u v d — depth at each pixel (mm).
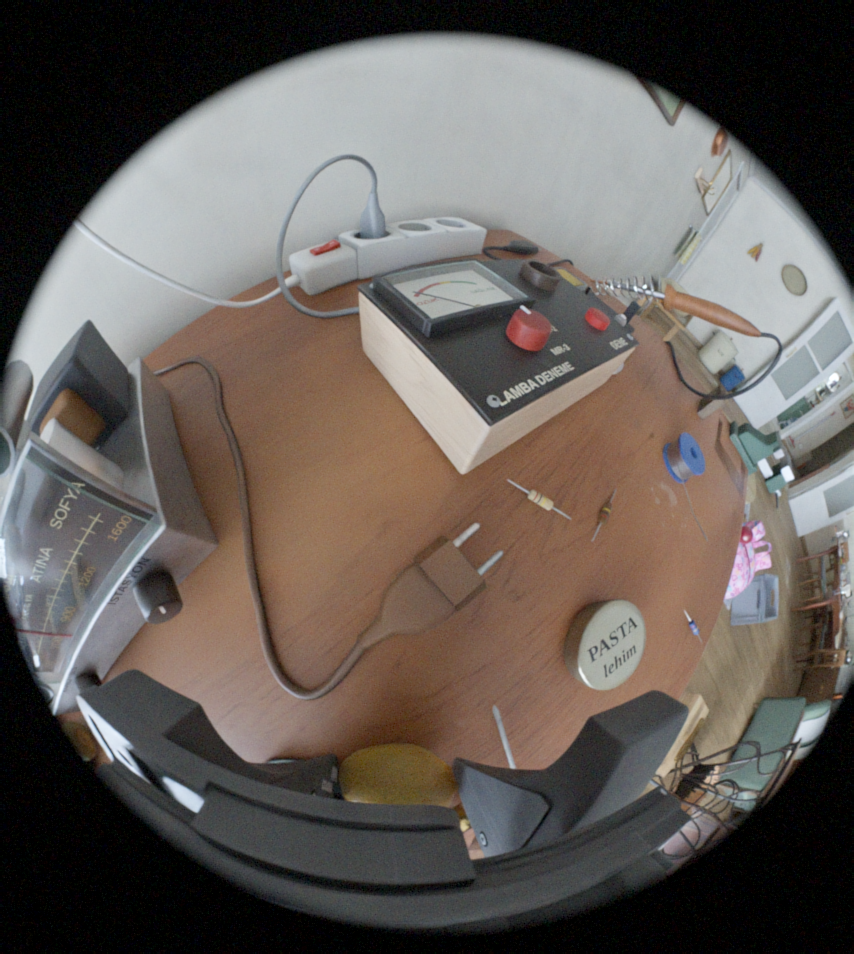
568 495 169
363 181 178
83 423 54
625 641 121
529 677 125
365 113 86
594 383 179
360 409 168
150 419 99
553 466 175
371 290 129
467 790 65
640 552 163
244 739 83
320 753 91
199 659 96
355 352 185
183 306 165
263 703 97
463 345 121
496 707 112
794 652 892
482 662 126
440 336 121
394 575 136
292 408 161
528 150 202
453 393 117
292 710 99
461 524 152
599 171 270
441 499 155
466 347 120
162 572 87
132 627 78
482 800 52
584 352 137
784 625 996
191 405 149
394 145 145
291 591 124
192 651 96
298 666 110
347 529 141
